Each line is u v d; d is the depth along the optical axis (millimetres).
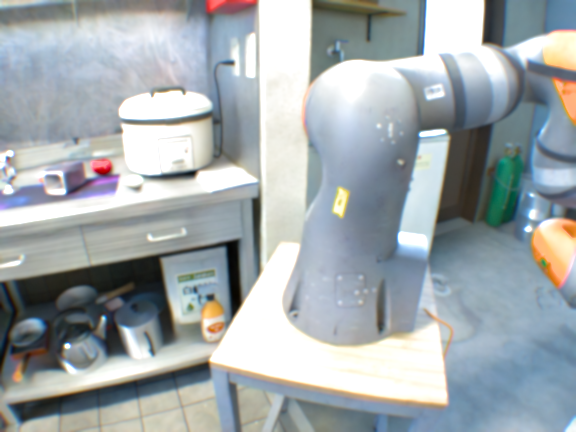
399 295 575
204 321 1211
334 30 1564
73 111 1224
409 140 448
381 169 453
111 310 1230
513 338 1430
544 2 2157
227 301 1335
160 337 1207
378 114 430
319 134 488
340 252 539
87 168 1173
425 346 555
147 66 1286
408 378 493
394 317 582
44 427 991
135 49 1243
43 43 1086
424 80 521
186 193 943
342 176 474
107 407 1117
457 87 488
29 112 1149
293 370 517
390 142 438
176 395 1205
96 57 1191
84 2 1096
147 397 1183
